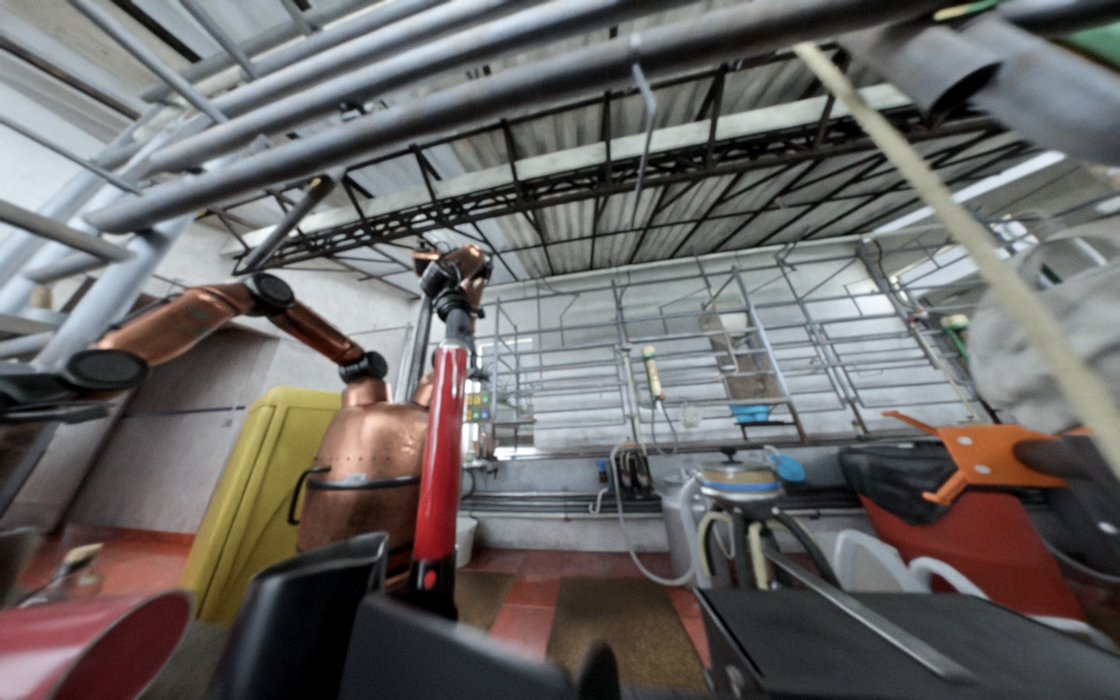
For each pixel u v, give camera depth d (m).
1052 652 0.175
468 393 2.589
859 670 0.176
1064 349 0.195
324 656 0.130
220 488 1.389
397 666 0.100
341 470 0.490
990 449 0.639
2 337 0.458
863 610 0.228
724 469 0.394
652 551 1.783
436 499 0.194
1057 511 1.299
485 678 0.085
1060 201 2.161
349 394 0.672
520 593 1.375
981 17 0.249
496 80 0.312
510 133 1.722
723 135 1.597
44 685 0.130
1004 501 1.043
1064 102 0.207
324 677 0.127
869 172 2.342
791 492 1.727
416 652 0.099
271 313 0.545
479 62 0.430
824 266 3.883
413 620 0.105
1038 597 0.934
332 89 0.453
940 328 2.580
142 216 0.448
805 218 3.421
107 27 0.466
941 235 2.952
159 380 3.083
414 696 0.092
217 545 1.071
